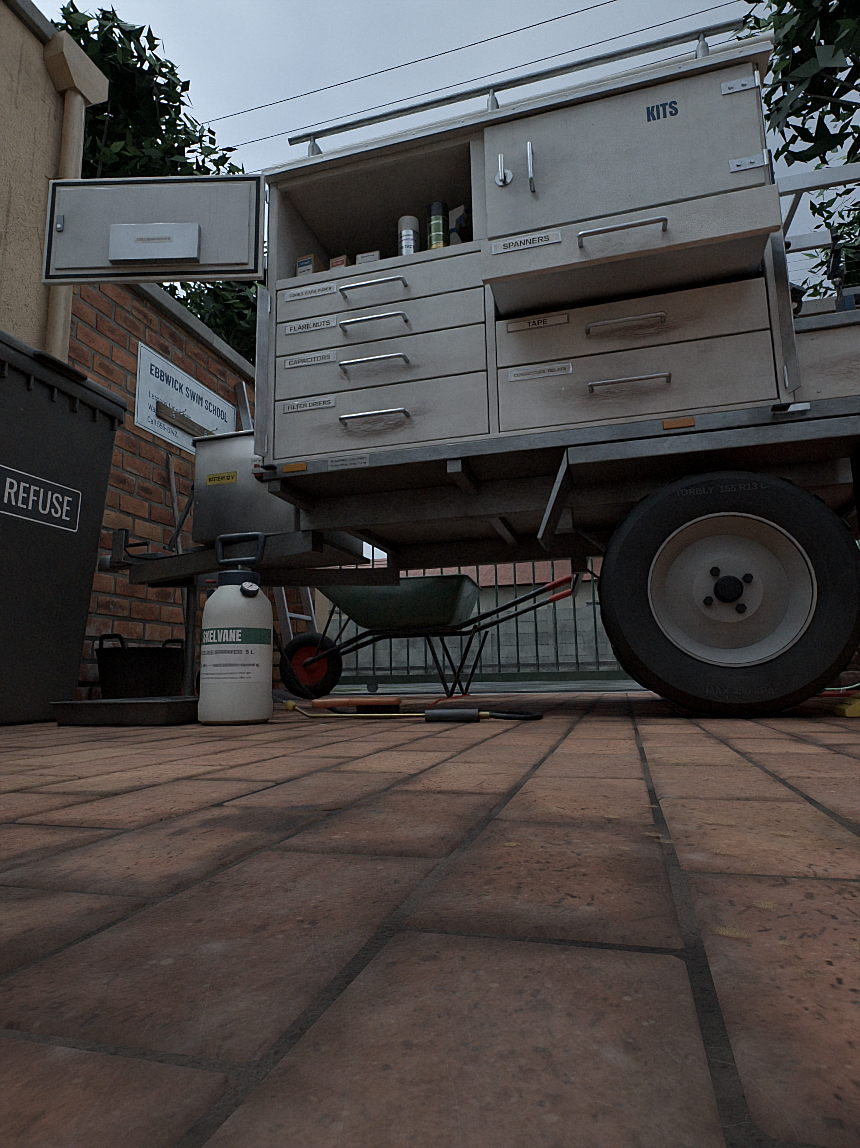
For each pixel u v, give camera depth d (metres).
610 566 1.575
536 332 1.691
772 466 1.699
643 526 1.557
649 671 1.511
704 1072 0.170
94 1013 0.204
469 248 1.779
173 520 3.584
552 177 1.720
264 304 1.907
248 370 4.351
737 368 1.541
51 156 2.922
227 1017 0.200
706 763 0.742
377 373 1.800
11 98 2.737
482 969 0.231
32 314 2.772
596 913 0.281
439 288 1.786
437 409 1.735
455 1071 0.171
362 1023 0.196
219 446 2.314
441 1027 0.193
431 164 1.938
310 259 2.020
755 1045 0.179
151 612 3.367
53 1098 0.163
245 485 2.261
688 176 1.620
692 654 1.490
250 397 4.445
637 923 0.269
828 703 2.076
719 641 1.529
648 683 1.532
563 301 1.672
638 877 0.329
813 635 1.427
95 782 0.686
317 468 1.808
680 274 1.568
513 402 1.680
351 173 1.933
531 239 1.534
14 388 1.746
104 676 2.783
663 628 1.515
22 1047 0.186
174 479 3.543
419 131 1.842
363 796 0.578
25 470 1.776
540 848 0.387
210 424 3.966
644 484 1.781
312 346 1.870
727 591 1.489
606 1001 0.207
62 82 2.944
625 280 1.588
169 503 3.558
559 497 1.662
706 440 1.536
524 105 1.763
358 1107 0.157
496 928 0.268
